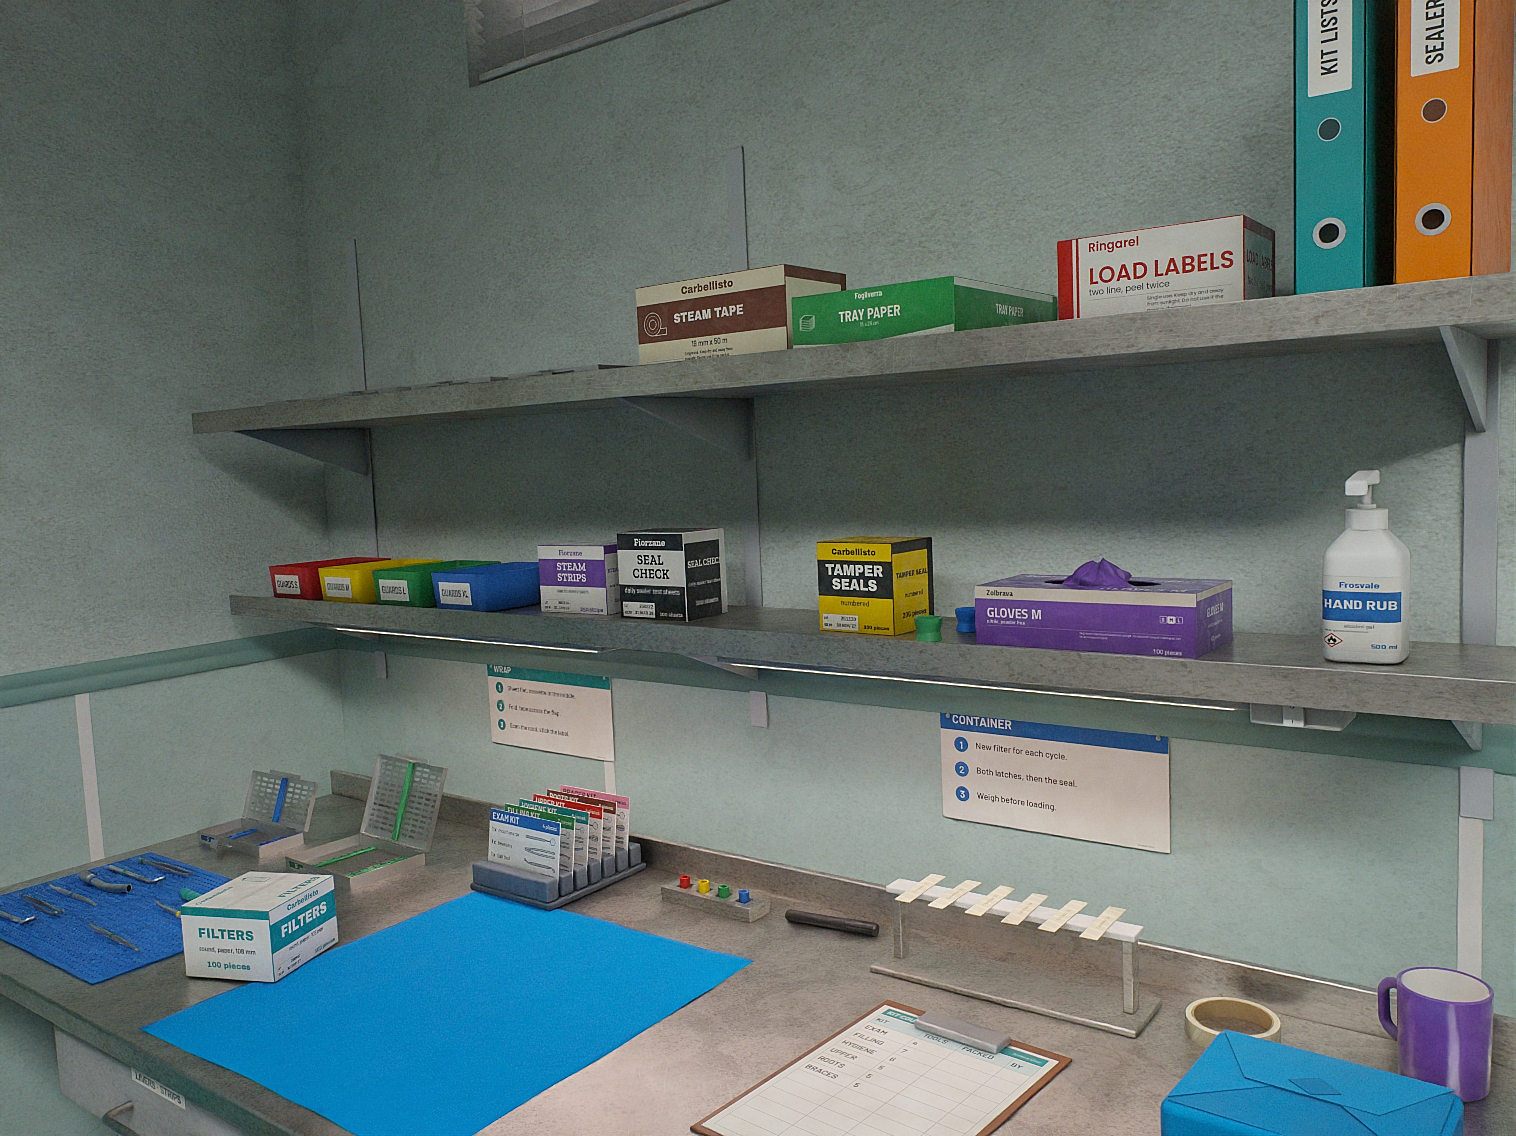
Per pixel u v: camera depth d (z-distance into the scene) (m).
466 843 1.980
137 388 2.070
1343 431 1.257
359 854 1.947
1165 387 1.363
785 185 1.645
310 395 2.335
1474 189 0.921
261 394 2.253
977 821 1.560
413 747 2.279
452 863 1.883
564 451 1.955
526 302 1.973
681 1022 1.320
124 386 2.052
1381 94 1.005
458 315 2.077
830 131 1.593
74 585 1.994
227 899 1.504
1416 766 1.248
